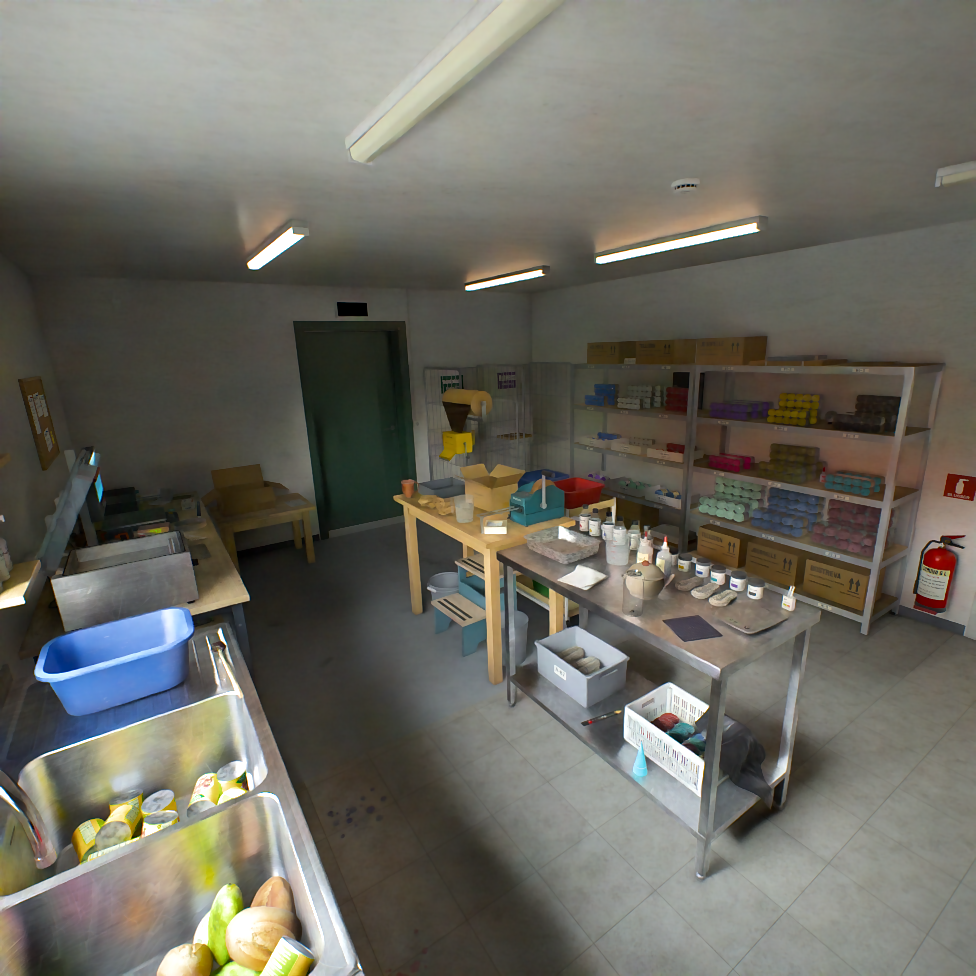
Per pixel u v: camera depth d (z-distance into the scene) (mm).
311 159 1757
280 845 1234
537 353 6432
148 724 1482
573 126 1560
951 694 2839
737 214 2712
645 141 1693
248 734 1564
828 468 3892
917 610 3577
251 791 1224
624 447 4924
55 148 1599
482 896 1870
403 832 2129
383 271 4250
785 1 1014
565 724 2432
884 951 1664
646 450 4813
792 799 2223
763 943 1696
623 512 5151
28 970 1015
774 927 1742
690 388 4189
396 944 1727
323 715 2832
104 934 1083
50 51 1100
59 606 1912
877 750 2472
